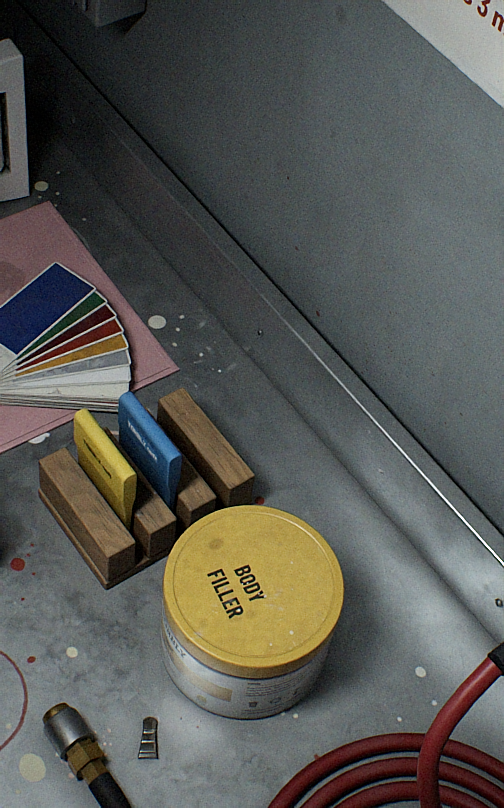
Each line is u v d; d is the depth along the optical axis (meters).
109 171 1.248
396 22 0.857
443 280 0.934
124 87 1.218
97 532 0.988
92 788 0.904
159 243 1.223
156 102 1.179
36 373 1.104
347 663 0.999
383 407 1.045
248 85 1.039
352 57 0.912
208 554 0.941
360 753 0.947
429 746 0.736
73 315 1.141
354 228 1.000
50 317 1.135
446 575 1.043
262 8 0.978
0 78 1.133
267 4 0.970
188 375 1.150
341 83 0.935
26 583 1.011
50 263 1.206
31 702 0.953
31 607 0.999
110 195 1.272
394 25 0.860
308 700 0.977
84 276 1.201
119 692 0.965
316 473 1.102
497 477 0.982
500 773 0.948
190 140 1.156
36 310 1.138
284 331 1.094
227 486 1.026
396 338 1.016
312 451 1.115
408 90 0.876
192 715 0.961
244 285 1.119
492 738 0.975
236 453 1.045
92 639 0.988
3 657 0.972
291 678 0.924
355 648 1.007
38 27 1.282
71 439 1.096
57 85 1.263
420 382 1.014
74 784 0.920
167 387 1.139
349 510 1.083
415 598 1.039
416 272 0.957
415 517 1.045
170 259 1.218
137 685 0.970
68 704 0.955
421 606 1.036
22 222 1.233
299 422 1.132
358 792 0.930
